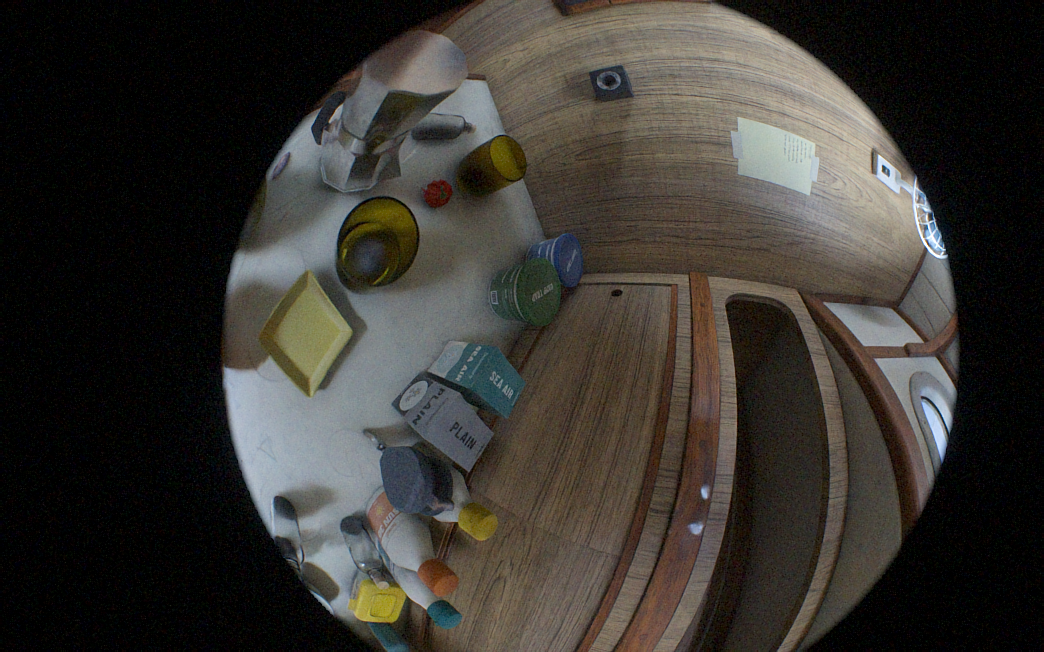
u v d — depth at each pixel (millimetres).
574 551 166
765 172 174
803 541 109
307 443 55
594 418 262
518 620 97
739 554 239
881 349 110
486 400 201
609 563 151
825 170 96
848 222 127
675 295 365
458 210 218
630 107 171
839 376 163
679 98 134
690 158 216
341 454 95
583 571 148
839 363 166
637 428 240
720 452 189
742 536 273
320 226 55
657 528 157
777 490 256
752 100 82
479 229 263
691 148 201
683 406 236
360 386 132
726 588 180
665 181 265
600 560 155
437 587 62
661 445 216
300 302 55
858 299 203
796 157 118
